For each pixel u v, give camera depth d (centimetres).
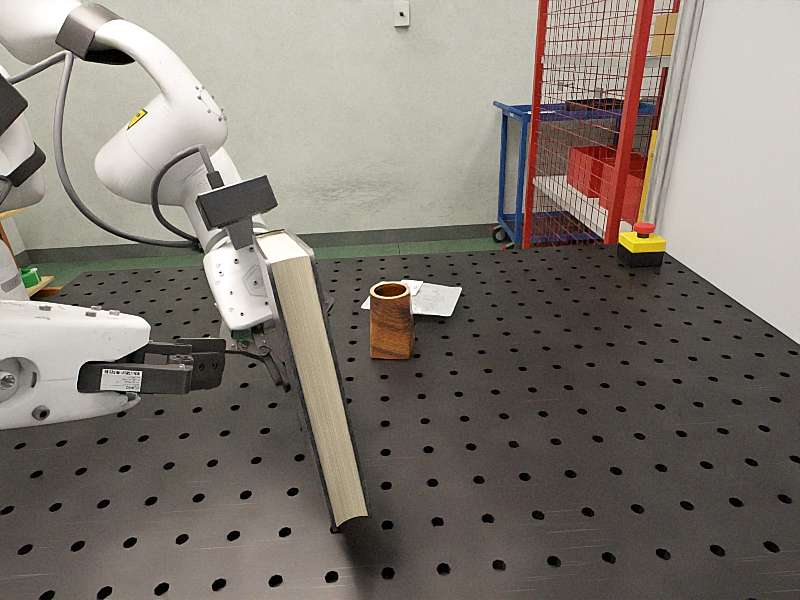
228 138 309.4
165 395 71.0
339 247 341.9
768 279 82.0
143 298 100.5
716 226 94.2
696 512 50.0
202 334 86.4
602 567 45.1
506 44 296.3
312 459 44.9
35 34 46.9
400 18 283.9
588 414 63.9
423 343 80.9
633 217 165.9
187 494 54.6
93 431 64.6
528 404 66.1
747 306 87.2
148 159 50.9
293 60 292.9
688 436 59.6
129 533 50.3
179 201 57.8
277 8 281.0
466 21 289.8
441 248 332.7
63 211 322.4
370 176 325.0
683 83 100.3
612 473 55.0
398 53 294.8
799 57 73.5
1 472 58.6
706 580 43.7
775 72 78.1
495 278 102.8
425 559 46.5
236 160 315.4
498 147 322.1
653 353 75.8
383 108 307.5
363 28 288.0
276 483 55.5
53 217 323.6
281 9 281.4
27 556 48.4
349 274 107.5
